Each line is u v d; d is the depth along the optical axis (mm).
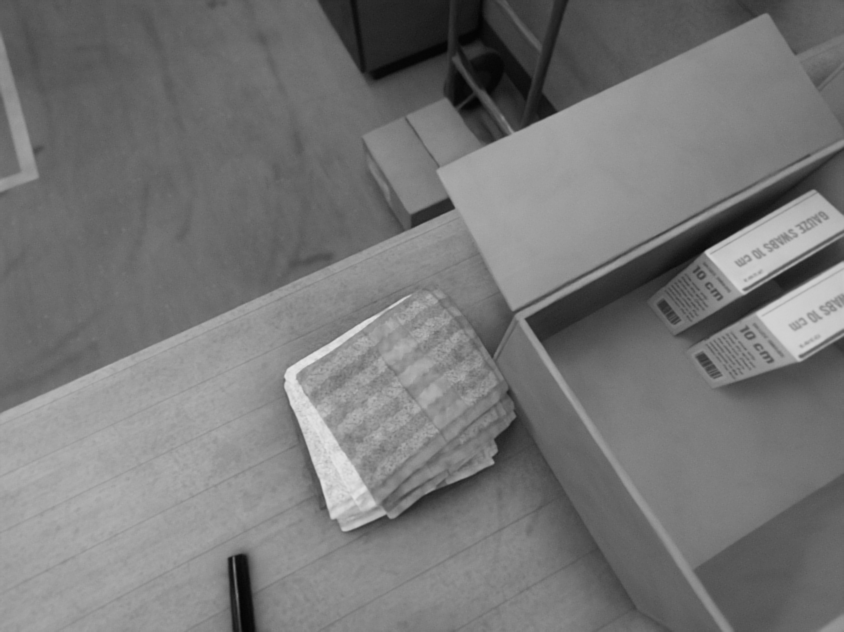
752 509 412
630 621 390
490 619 394
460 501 427
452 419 393
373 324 426
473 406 401
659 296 458
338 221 1570
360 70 1712
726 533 406
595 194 350
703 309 412
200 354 484
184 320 1462
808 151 370
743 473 422
